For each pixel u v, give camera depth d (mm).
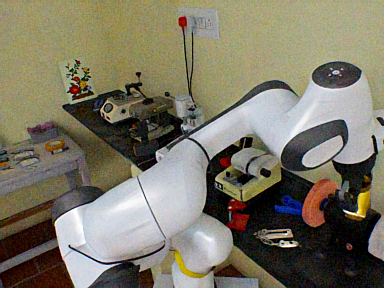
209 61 1681
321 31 1142
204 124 643
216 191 1366
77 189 642
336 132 550
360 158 632
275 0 1251
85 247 593
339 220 986
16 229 2644
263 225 1201
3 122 2373
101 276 573
